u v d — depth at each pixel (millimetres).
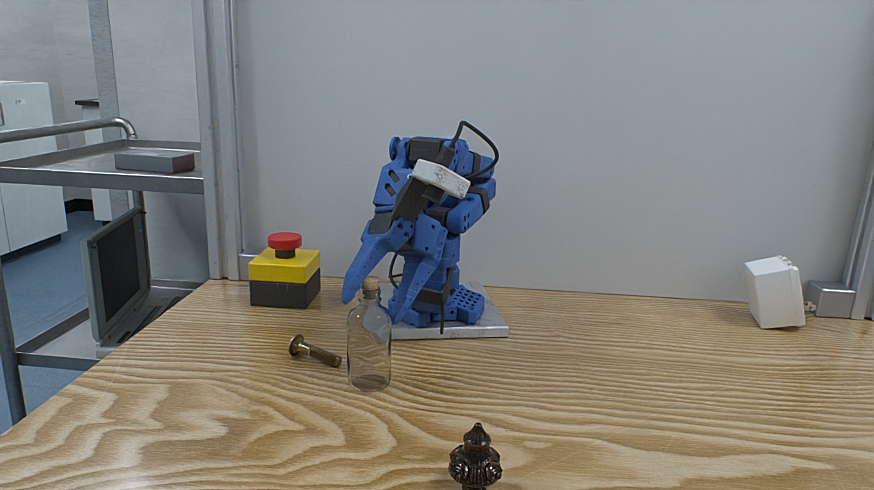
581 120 784
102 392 554
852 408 572
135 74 1556
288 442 491
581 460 482
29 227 3443
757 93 758
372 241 558
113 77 1563
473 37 768
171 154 1247
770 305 733
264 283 749
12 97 3266
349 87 798
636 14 745
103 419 513
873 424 547
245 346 652
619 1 743
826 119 759
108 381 573
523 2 752
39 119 3465
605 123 783
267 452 478
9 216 3298
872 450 508
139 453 471
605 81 769
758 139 772
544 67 771
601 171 800
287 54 793
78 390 556
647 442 508
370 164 823
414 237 568
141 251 1451
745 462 487
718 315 782
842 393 599
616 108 777
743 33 741
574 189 809
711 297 833
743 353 678
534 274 845
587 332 718
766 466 483
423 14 766
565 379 607
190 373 593
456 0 758
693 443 509
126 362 609
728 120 769
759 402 577
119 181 1080
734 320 768
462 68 780
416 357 641
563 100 780
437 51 777
